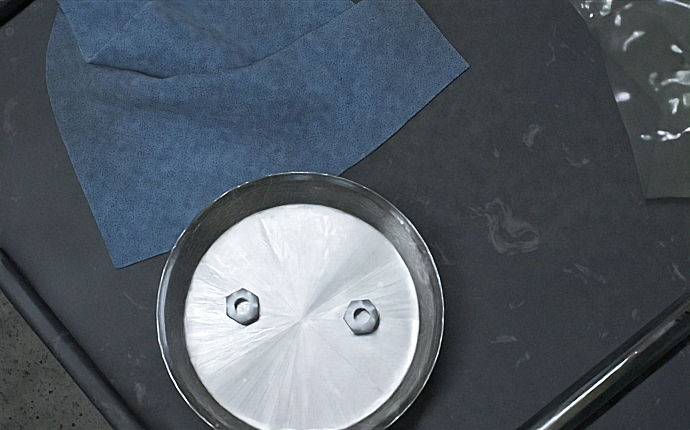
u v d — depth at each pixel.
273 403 0.892
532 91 0.937
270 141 0.925
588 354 0.911
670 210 0.926
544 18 0.945
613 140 0.933
